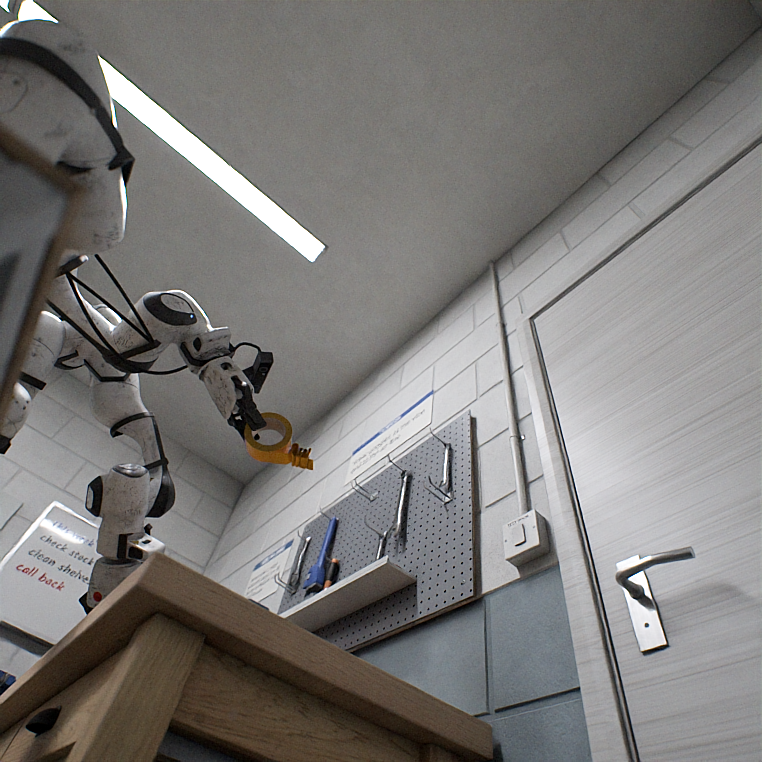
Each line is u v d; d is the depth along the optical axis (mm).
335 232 2190
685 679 617
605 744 628
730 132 1315
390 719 689
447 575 1081
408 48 1737
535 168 1918
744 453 742
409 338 2469
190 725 552
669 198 1333
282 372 2713
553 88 1748
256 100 1907
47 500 2461
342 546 1572
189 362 961
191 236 2296
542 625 838
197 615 575
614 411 1025
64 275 845
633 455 913
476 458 1325
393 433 1871
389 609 1169
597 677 694
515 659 837
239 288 2430
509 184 1968
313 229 2195
